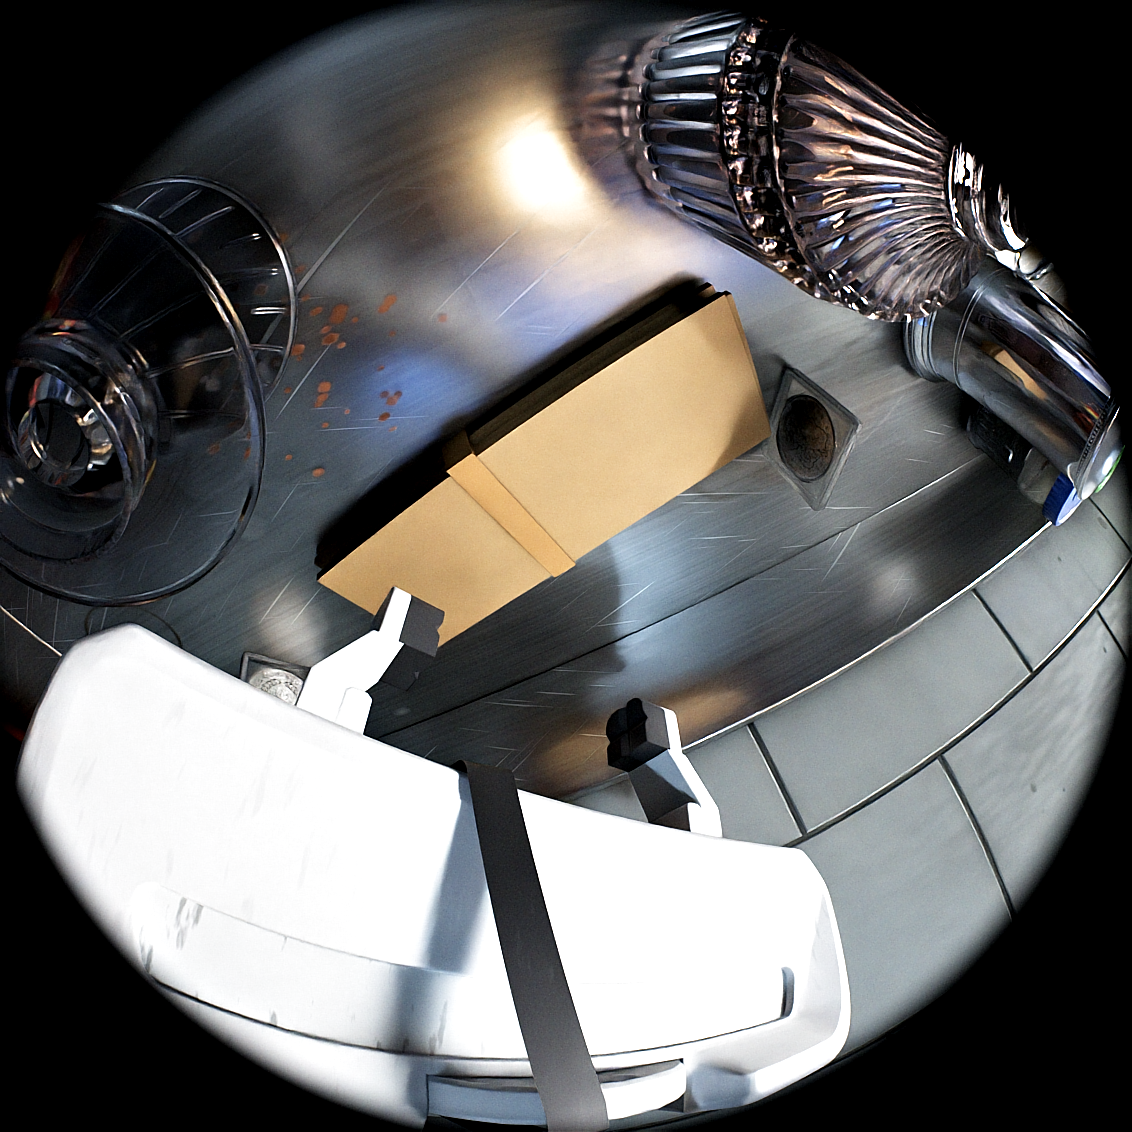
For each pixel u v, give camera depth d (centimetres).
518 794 9.2
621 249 15.6
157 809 5.0
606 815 10.1
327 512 20.1
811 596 31.3
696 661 31.4
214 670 7.1
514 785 9.1
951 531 29.9
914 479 31.7
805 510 30.0
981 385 18.0
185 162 8.7
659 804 13.9
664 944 8.3
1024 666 23.6
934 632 27.8
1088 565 24.4
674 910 9.0
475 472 18.9
